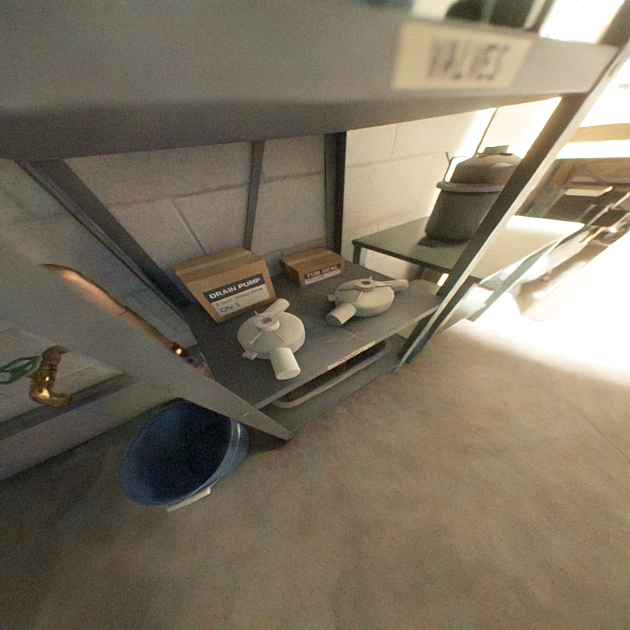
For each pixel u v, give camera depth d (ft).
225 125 0.473
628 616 1.320
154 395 2.539
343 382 2.397
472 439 2.143
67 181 1.028
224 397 0.825
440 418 2.326
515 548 1.571
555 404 2.333
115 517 1.913
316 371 1.194
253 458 2.183
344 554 1.622
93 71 0.208
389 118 0.784
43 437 2.111
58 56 0.194
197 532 1.789
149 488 1.602
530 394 2.443
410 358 2.773
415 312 1.509
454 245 1.923
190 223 1.444
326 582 1.526
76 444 2.439
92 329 0.378
